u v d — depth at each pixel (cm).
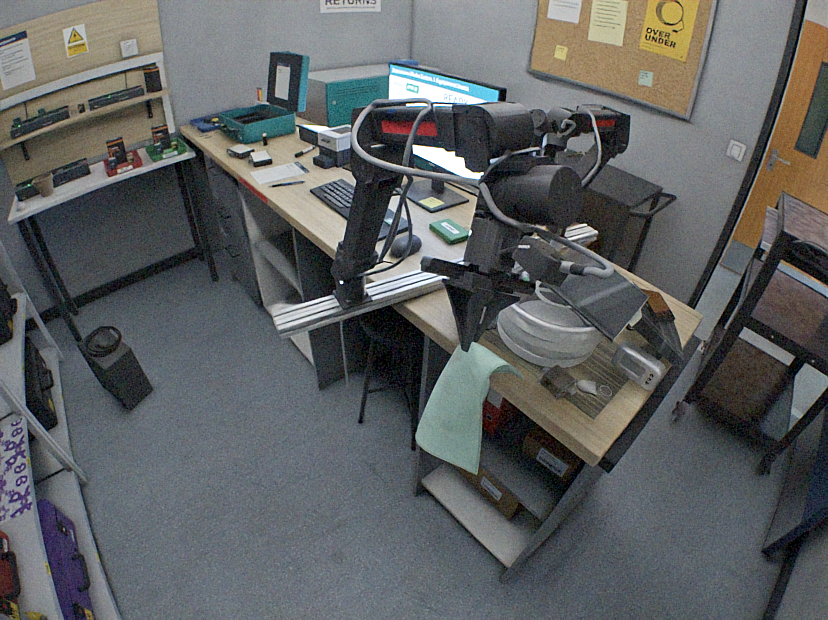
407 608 119.3
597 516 145.6
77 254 210.9
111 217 216.9
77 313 218.8
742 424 156.6
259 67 233.0
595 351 87.4
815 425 150.6
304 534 137.7
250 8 207.0
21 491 86.3
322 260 152.9
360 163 61.2
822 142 200.9
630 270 230.7
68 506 119.1
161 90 190.3
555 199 38.4
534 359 82.7
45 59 144.6
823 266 108.2
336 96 233.4
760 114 146.6
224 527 135.9
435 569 130.5
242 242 197.5
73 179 174.4
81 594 91.2
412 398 153.4
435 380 111.5
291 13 225.2
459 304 48.7
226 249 215.5
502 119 40.0
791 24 115.3
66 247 203.7
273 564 127.5
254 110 211.0
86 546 109.3
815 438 141.9
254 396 185.4
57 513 105.3
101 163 192.2
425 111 45.6
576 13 192.3
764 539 128.8
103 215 212.6
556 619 115.5
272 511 143.4
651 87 182.3
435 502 151.0
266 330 219.9
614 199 178.8
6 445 96.5
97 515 129.5
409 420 180.6
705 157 177.5
